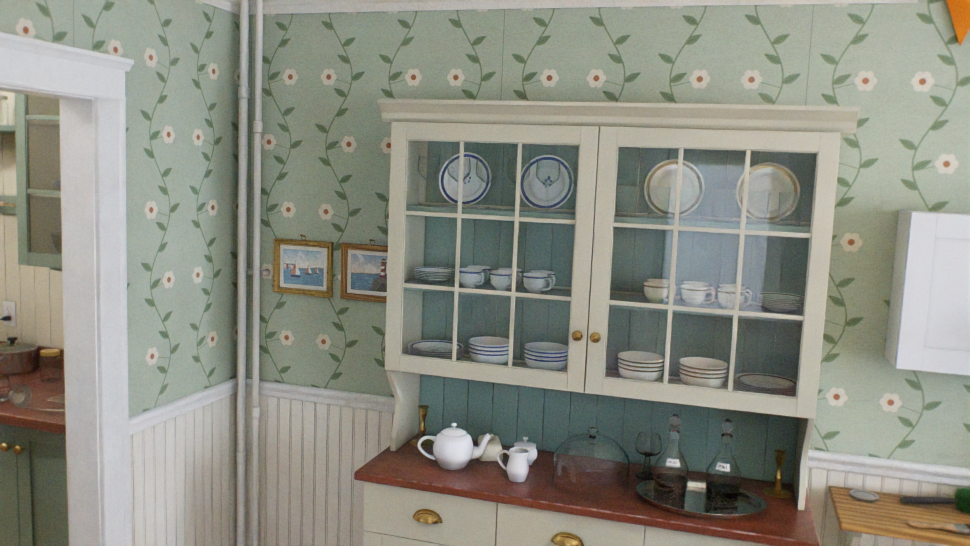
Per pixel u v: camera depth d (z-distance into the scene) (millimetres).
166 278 2930
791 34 2648
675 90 2772
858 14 2584
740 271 2446
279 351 3326
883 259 2635
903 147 2585
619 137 2508
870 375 2681
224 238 3249
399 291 2774
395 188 2741
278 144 3234
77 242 2601
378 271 3158
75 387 2662
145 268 2819
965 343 2416
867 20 2578
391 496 2697
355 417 3250
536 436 2993
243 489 3363
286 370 3325
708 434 2810
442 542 2659
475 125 2638
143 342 2837
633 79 2809
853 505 2579
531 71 2910
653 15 2769
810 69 2642
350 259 3186
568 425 2953
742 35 2692
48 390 3291
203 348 3169
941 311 2426
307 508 3357
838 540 2759
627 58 2808
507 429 3023
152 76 2780
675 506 2511
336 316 3234
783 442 2739
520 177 2616
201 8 3002
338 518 3322
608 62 2828
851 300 2675
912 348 2453
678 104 2422
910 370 2644
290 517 3387
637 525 2463
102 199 2577
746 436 2773
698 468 2831
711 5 2710
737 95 2716
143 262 2808
